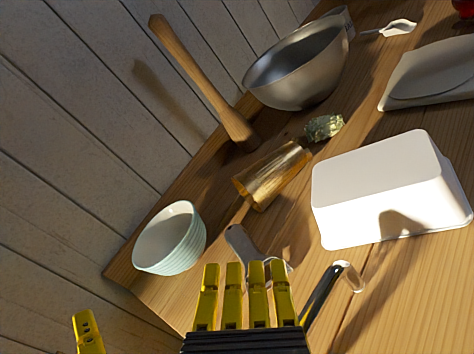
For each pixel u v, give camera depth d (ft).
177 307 1.590
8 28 1.538
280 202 1.684
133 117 1.997
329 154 1.717
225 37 2.469
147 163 2.079
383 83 1.880
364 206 1.089
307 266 1.286
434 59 1.616
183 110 2.246
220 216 1.941
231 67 2.526
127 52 1.948
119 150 1.947
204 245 1.727
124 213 1.990
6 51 1.537
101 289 1.912
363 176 1.134
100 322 1.915
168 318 1.572
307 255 1.326
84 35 1.775
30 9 1.595
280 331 0.579
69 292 1.787
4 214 1.565
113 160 1.930
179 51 1.838
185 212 1.893
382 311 0.986
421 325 0.895
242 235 1.556
